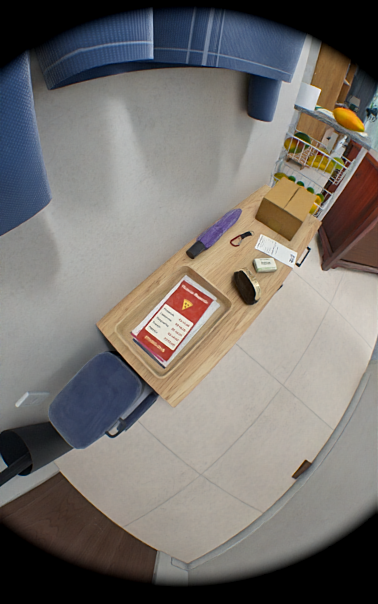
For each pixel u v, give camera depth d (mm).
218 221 608
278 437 752
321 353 913
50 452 443
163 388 458
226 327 519
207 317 524
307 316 1001
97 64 72
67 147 173
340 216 898
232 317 530
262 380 875
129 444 754
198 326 514
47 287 307
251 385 868
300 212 554
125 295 558
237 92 263
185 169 368
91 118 163
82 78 106
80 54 58
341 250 911
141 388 495
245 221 669
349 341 930
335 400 800
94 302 459
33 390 462
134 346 493
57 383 565
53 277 305
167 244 542
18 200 128
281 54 112
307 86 337
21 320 294
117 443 753
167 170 335
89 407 437
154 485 665
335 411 774
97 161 221
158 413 821
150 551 428
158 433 782
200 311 528
